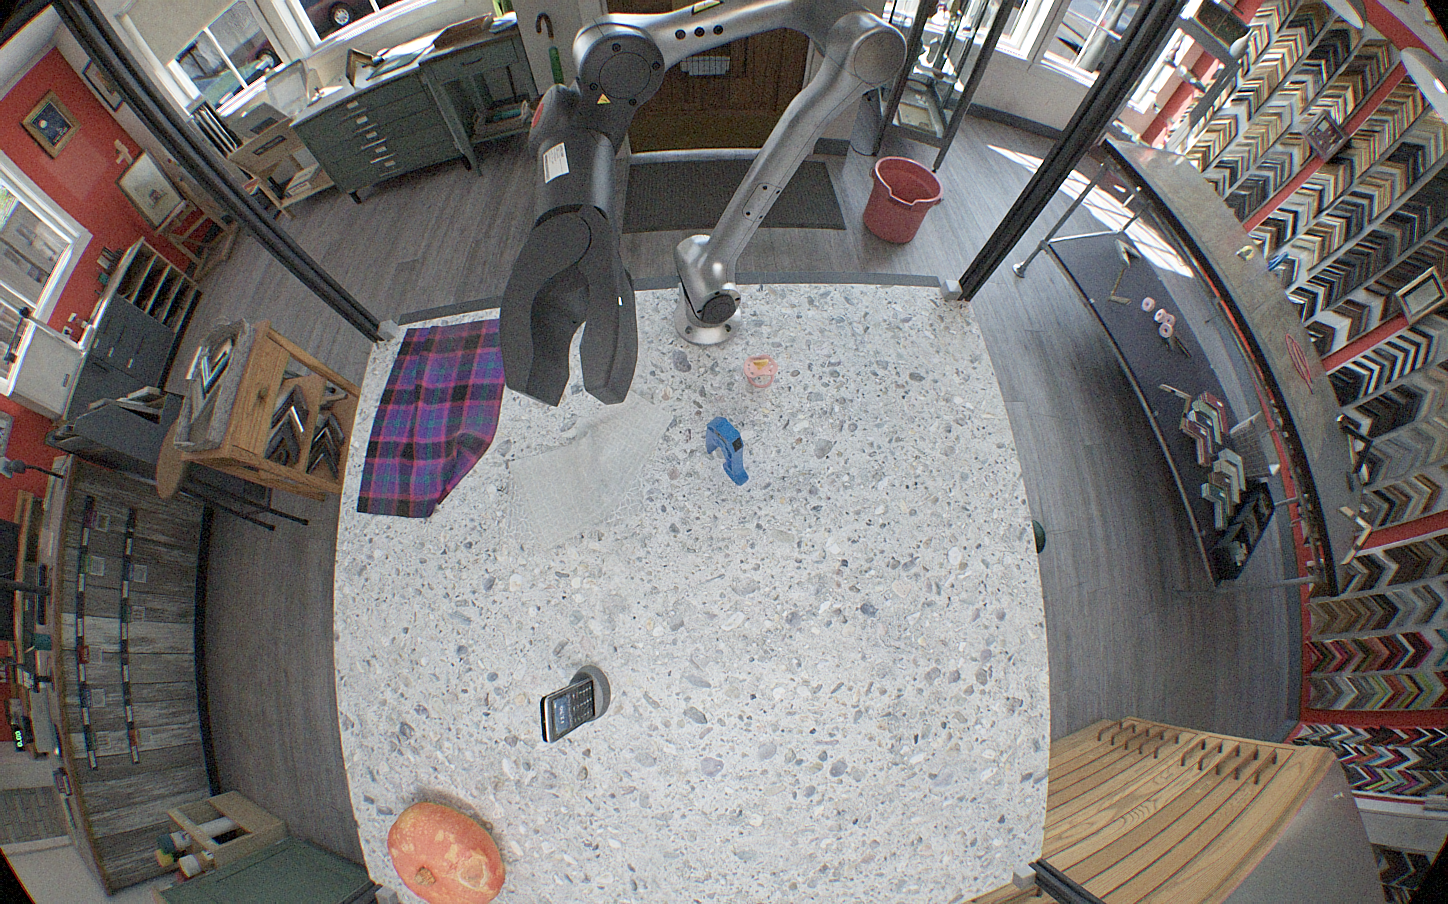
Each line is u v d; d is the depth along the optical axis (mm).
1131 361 1338
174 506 1025
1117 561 1318
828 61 286
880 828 417
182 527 1061
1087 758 853
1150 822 444
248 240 1990
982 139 2203
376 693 458
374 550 530
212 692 994
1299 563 1100
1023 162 2152
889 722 471
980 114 2285
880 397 620
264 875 482
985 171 2063
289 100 1359
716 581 534
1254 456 1095
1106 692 1140
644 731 468
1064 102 1990
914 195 1726
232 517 1307
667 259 1731
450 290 1694
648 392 617
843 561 543
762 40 1391
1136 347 1365
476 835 359
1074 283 1482
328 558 1287
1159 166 974
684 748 462
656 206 1834
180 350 1662
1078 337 1670
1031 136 2309
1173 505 1390
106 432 521
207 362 752
